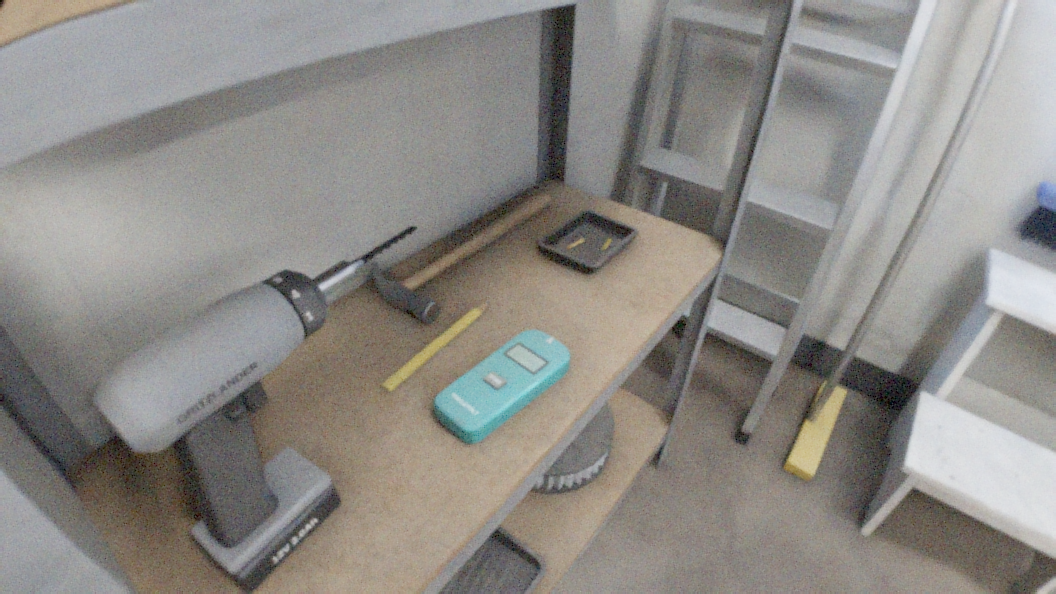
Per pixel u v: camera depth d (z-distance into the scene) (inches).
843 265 46.04
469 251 28.19
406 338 23.69
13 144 4.11
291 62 6.10
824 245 46.20
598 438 36.62
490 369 21.13
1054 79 29.75
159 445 10.81
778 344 40.83
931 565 37.46
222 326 11.84
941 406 37.11
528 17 28.17
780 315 52.51
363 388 21.35
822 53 30.91
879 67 29.38
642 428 40.35
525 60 29.53
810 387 51.66
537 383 20.73
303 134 20.62
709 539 39.33
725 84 44.23
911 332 45.10
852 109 39.22
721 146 47.33
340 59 20.47
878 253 43.59
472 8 8.00
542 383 20.97
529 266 28.32
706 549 38.71
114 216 16.06
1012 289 32.09
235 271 20.68
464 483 18.24
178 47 5.01
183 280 19.00
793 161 44.14
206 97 16.95
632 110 42.59
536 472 19.64
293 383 21.39
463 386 20.39
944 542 38.90
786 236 47.97
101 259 16.24
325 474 16.45
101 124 4.72
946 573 36.90
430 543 16.54
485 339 23.83
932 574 36.90
